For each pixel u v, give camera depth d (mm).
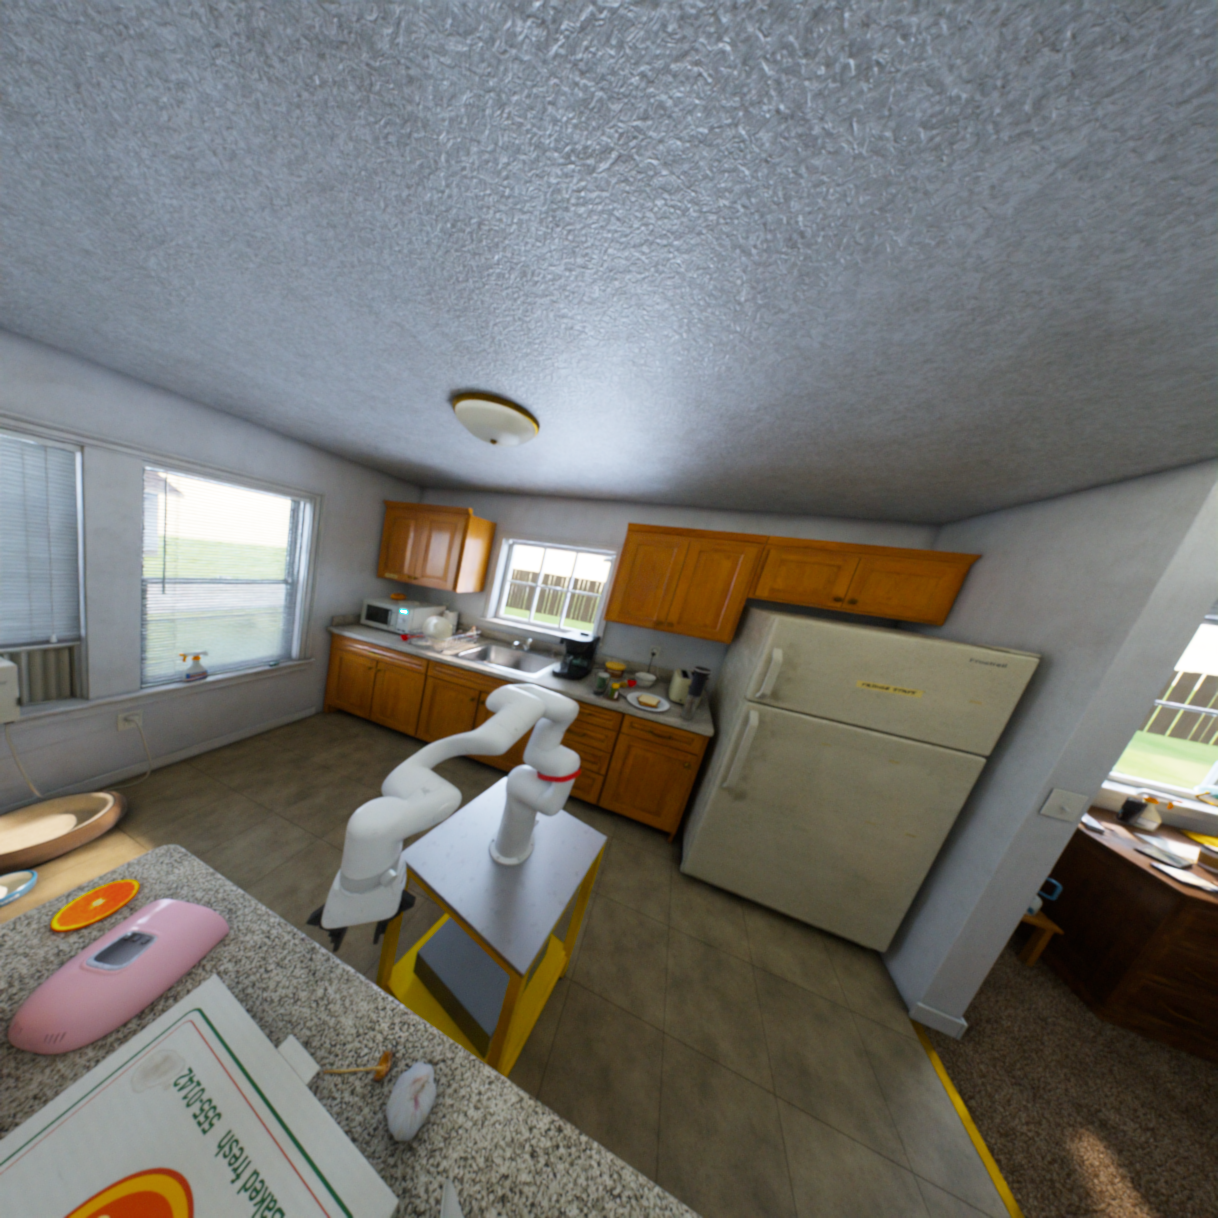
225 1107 326
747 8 270
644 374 769
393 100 357
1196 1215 752
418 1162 329
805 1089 858
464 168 410
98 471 1218
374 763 1874
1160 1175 803
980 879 978
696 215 425
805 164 360
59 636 1261
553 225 463
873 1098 859
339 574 2177
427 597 2680
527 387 900
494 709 710
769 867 1265
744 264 479
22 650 1212
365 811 446
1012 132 316
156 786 1504
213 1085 338
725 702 1567
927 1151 786
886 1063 930
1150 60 267
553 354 744
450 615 2441
